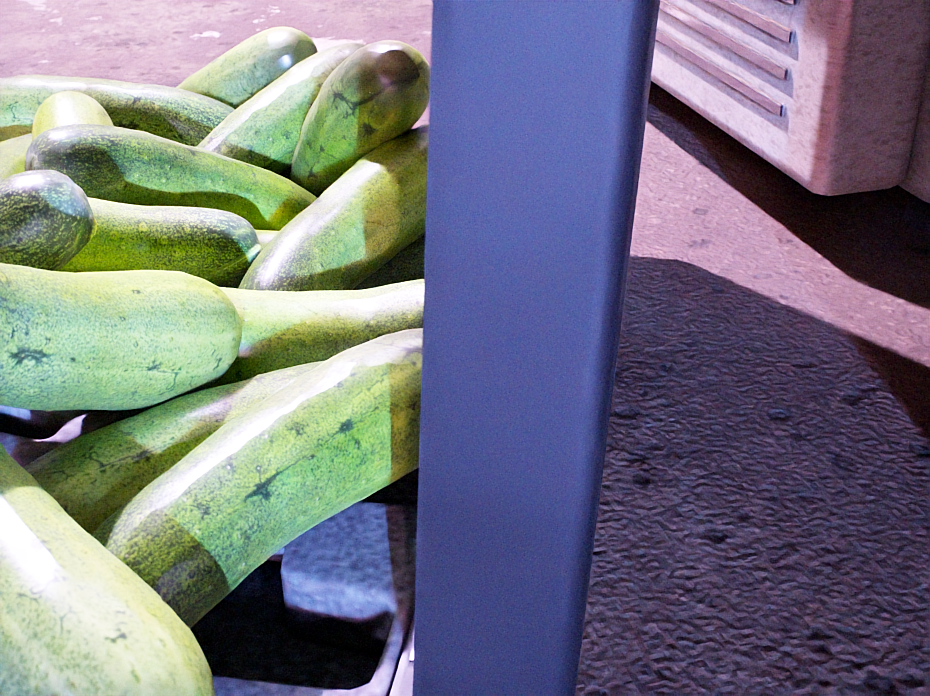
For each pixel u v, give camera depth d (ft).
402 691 1.154
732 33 2.384
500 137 0.806
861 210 2.465
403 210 1.827
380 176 1.825
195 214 1.719
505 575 0.979
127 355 1.245
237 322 1.414
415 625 1.013
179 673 0.933
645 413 1.818
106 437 1.270
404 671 1.176
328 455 1.221
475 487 0.941
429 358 0.891
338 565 1.313
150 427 1.289
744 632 1.415
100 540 1.135
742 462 1.709
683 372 1.920
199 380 1.372
